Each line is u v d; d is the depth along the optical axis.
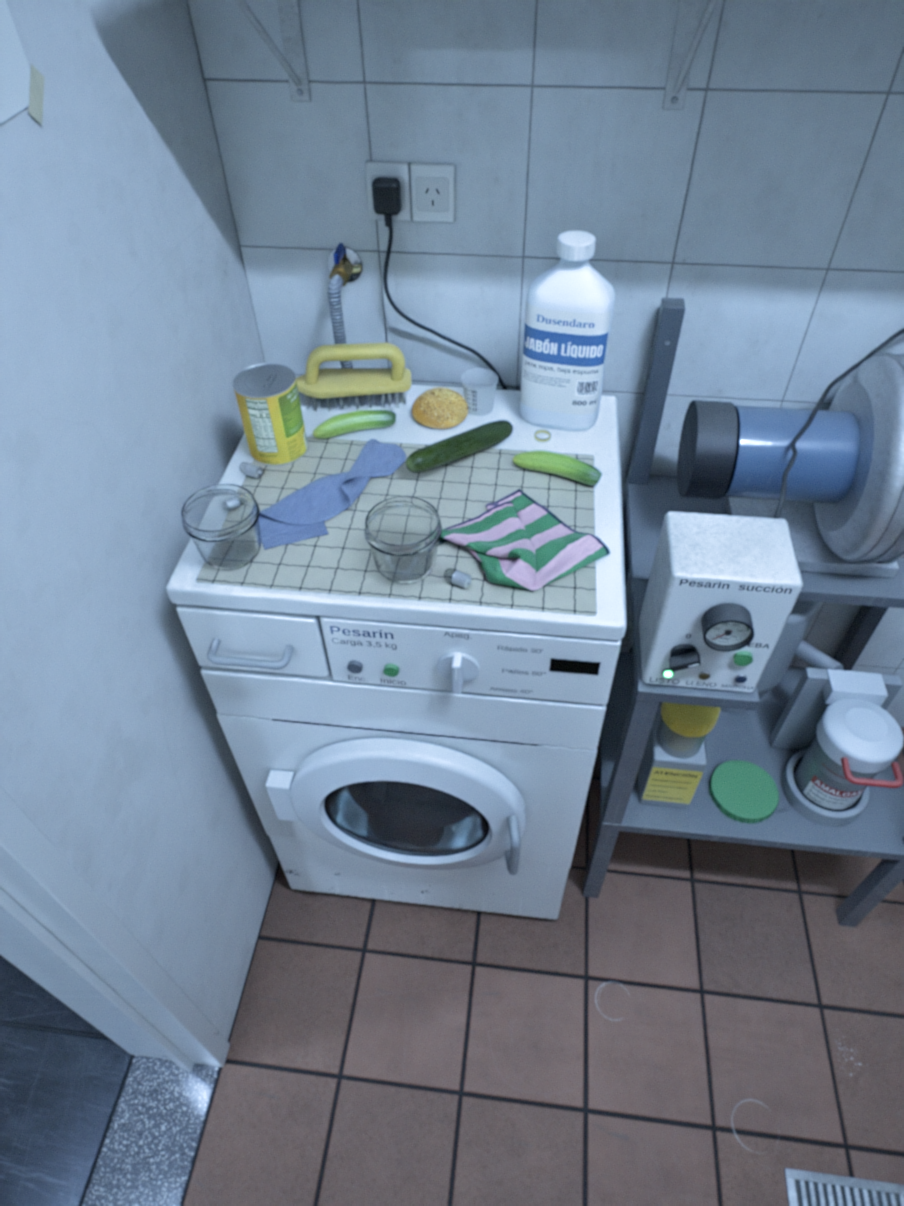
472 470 0.979
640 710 1.010
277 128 0.973
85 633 0.784
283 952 1.403
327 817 1.137
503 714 0.947
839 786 1.182
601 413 1.062
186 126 0.910
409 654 0.882
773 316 1.073
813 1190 1.158
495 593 0.835
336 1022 1.324
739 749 1.333
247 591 0.843
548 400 1.006
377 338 1.170
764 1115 1.226
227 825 1.225
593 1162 1.188
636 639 1.036
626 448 1.261
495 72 0.901
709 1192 1.161
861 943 1.401
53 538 0.719
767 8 0.829
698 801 1.267
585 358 0.951
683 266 1.038
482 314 1.121
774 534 0.879
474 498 0.942
